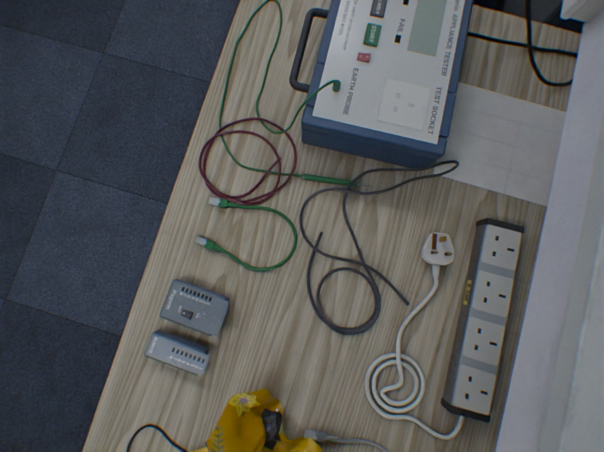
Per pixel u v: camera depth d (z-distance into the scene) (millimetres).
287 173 666
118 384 622
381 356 623
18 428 1326
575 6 390
